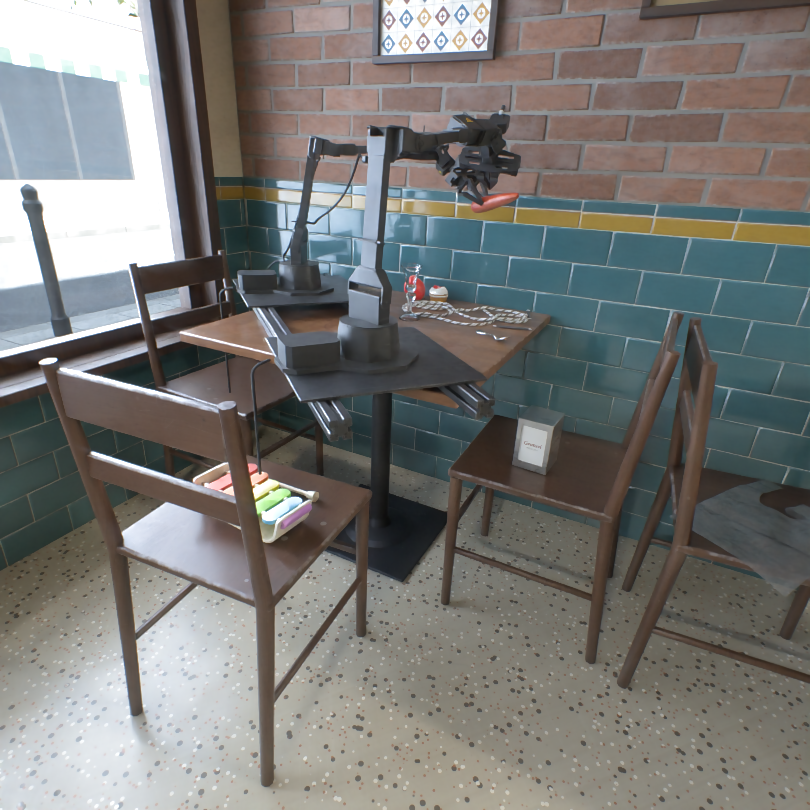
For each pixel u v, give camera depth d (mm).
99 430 1826
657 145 1470
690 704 1329
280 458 2312
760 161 1380
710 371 1012
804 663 1458
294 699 1294
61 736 1199
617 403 1758
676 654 1461
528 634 1499
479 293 1844
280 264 1683
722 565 1786
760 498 1335
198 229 2067
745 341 1532
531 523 1962
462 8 1563
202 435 807
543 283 1733
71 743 1186
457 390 1056
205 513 899
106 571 1659
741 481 1405
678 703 1329
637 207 1539
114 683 1318
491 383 1944
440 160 1524
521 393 1902
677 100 1416
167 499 927
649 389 1372
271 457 2316
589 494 1318
